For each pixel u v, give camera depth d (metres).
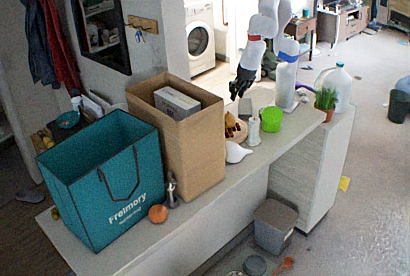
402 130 3.040
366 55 4.382
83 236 1.098
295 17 3.850
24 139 2.562
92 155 1.192
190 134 1.103
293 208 2.189
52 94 2.580
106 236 1.119
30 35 1.939
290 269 2.072
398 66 4.139
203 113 1.096
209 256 2.084
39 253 2.288
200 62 3.980
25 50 2.250
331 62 4.192
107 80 1.817
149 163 1.128
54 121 1.998
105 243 1.129
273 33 1.131
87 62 1.896
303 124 1.574
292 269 2.071
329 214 2.365
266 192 2.230
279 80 1.590
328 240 2.203
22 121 2.496
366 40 4.840
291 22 3.702
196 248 1.933
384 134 3.005
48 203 2.652
